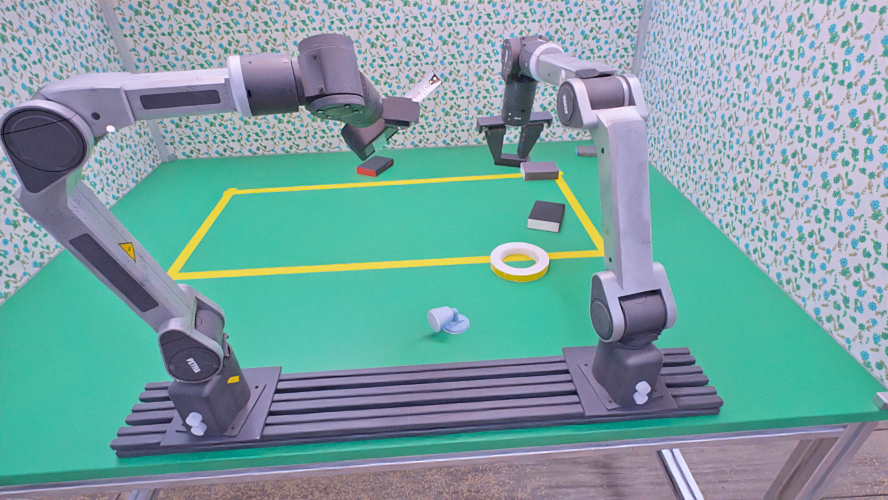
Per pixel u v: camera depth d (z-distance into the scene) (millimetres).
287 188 1330
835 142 771
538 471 1518
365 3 1317
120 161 1307
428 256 1029
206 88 440
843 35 745
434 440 652
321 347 806
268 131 1499
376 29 1355
